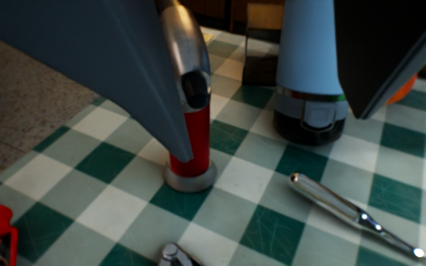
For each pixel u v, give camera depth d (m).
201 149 0.298
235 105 0.423
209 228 0.293
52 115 1.586
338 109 0.340
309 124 0.335
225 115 0.408
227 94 0.439
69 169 0.340
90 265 0.267
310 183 0.305
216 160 0.353
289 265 0.270
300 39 0.321
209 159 0.332
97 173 0.337
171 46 0.234
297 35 0.323
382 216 0.305
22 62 1.927
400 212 0.309
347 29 0.070
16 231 0.269
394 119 0.407
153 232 0.290
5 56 1.973
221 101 0.428
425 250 0.281
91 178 0.332
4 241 0.281
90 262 0.269
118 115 0.404
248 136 0.381
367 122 0.402
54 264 0.267
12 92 1.714
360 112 0.073
